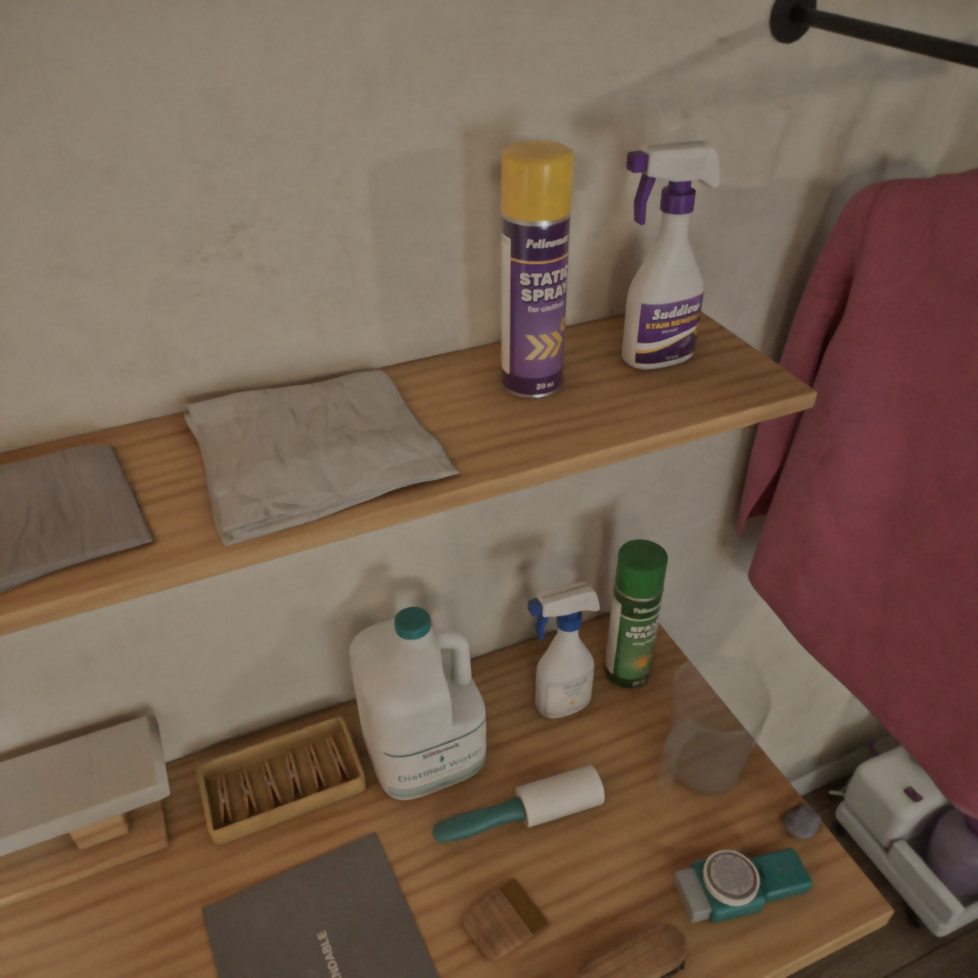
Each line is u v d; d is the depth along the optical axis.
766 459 1.194
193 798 1.108
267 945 0.959
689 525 1.311
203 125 0.723
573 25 0.799
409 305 0.900
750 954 0.945
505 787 1.113
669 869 1.023
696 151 0.789
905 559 1.024
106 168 0.713
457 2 0.747
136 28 0.665
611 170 0.903
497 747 1.161
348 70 0.743
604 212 0.929
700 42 0.859
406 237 0.854
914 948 1.816
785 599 1.220
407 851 1.046
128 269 0.766
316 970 0.937
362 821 1.079
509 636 1.293
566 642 1.119
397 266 0.869
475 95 0.800
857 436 1.015
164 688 1.074
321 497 0.737
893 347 0.947
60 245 0.733
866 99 0.981
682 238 0.838
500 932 0.961
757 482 1.223
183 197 0.750
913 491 0.989
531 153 0.740
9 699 0.988
